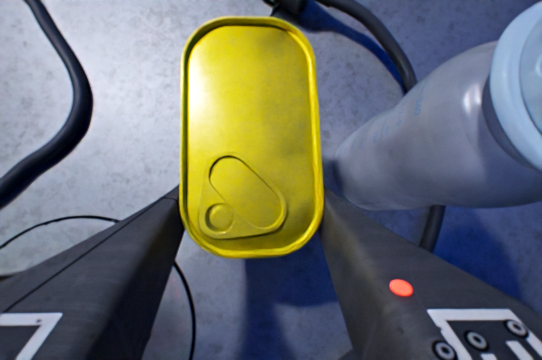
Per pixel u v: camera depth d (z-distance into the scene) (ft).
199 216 0.341
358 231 0.277
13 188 0.577
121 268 0.215
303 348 0.582
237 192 0.354
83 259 0.221
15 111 0.609
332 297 0.600
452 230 0.637
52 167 0.598
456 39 0.702
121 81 0.633
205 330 0.575
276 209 0.354
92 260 0.221
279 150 0.365
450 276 0.216
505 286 0.627
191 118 0.363
